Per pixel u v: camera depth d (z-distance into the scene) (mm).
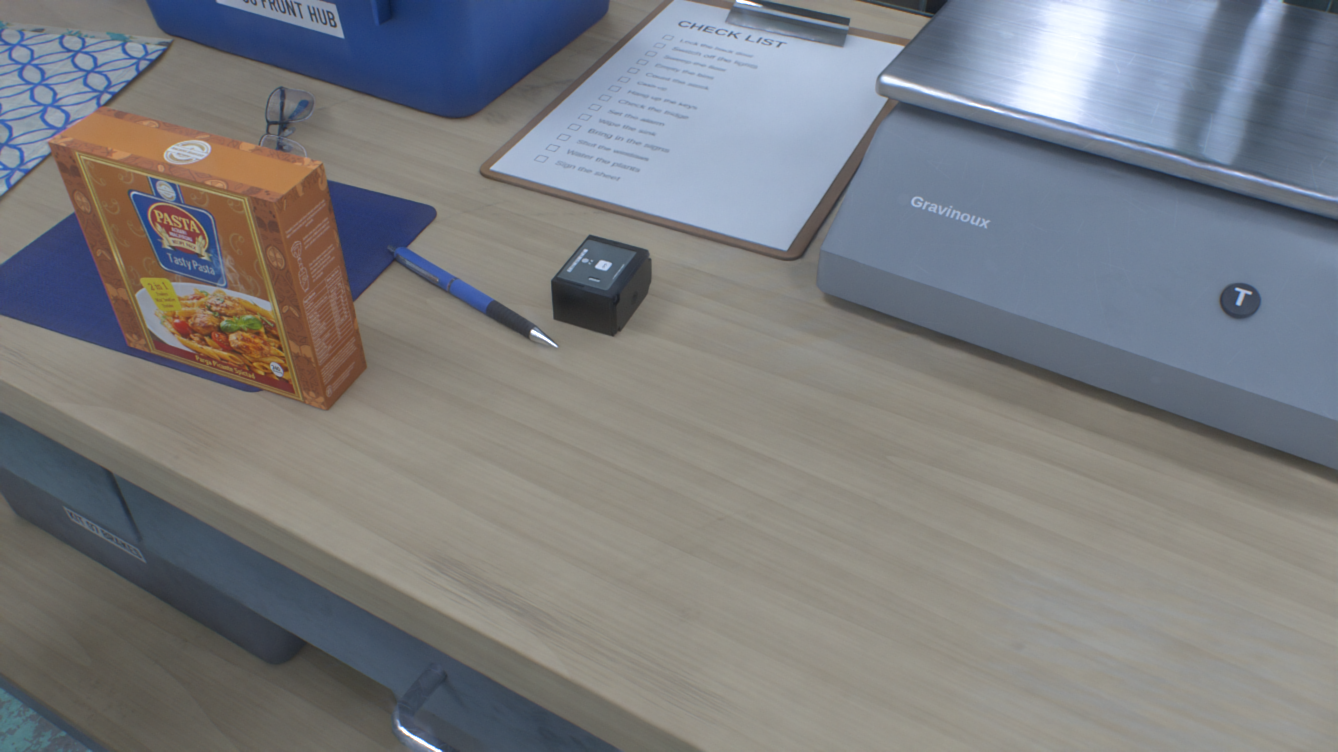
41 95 828
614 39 913
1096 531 538
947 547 530
